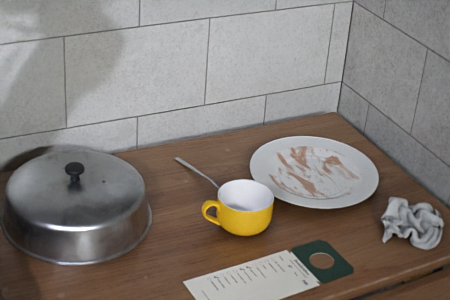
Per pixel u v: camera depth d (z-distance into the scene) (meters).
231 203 1.353
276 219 1.345
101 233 1.205
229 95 1.647
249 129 1.627
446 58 1.418
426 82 1.483
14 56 1.403
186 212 1.353
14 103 1.445
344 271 1.219
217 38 1.571
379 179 1.472
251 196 1.351
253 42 1.613
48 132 1.503
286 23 1.627
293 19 1.630
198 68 1.584
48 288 1.152
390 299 1.198
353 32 1.694
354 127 1.741
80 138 1.539
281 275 1.207
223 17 1.555
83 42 1.450
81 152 1.368
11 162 1.497
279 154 1.514
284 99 1.715
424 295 1.238
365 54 1.664
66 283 1.165
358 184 1.426
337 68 1.741
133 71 1.523
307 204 1.355
